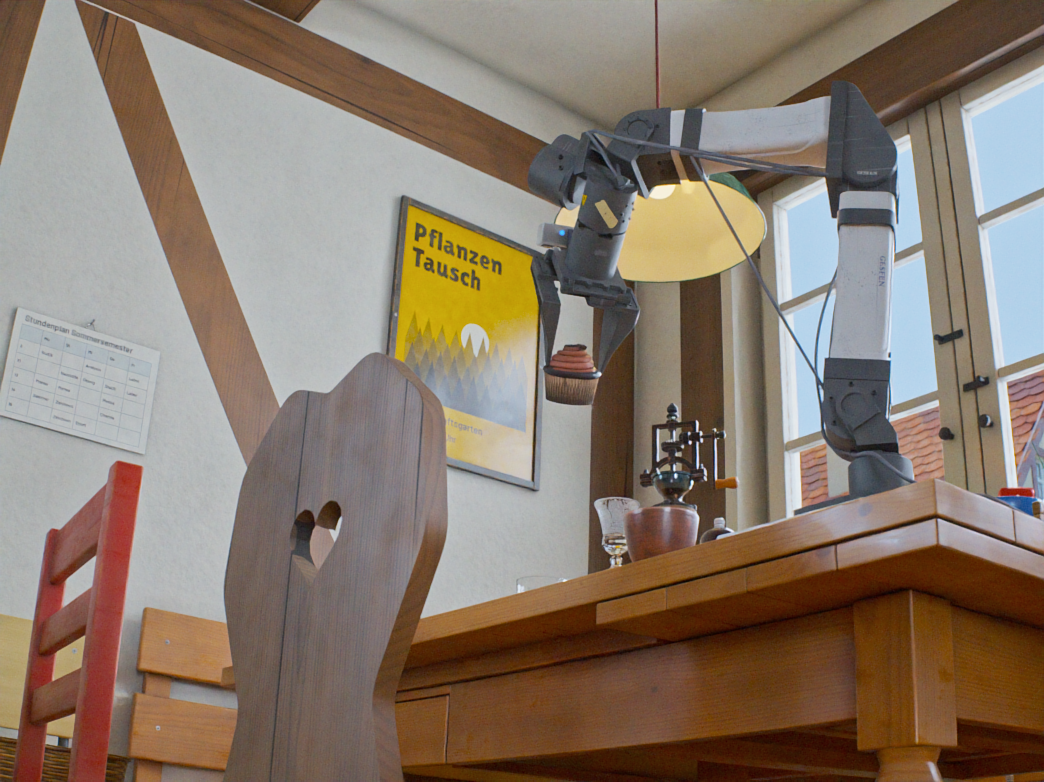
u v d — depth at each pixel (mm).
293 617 1046
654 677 1251
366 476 1017
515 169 3131
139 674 2164
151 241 2419
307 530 1100
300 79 2769
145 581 2222
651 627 1188
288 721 1008
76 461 2198
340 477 1049
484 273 2958
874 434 1106
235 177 2588
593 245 1327
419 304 2805
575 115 3340
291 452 1128
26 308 2211
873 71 2776
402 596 932
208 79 2609
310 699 991
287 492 1113
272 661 1054
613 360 3167
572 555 2902
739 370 2926
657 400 3113
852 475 1122
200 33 2625
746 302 3016
